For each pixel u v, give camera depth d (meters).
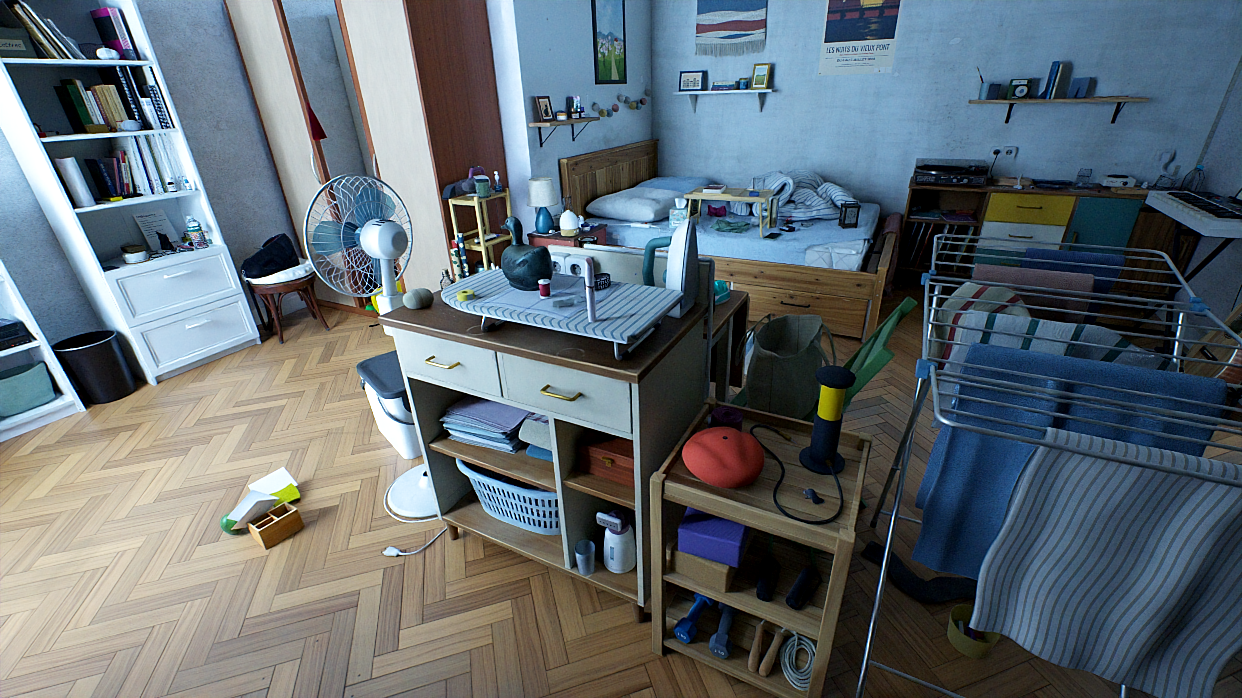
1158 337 1.015
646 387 1.200
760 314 3.336
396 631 1.532
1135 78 3.193
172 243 3.090
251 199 3.498
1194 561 0.653
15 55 2.354
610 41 3.835
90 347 2.632
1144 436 0.921
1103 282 1.359
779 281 3.189
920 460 2.145
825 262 3.055
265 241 3.263
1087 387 0.938
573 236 3.261
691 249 1.328
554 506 1.609
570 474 1.452
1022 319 1.103
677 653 1.447
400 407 2.130
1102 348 1.056
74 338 2.749
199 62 3.119
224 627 1.560
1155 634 0.711
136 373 2.971
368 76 2.846
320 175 3.352
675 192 3.870
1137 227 3.154
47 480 2.201
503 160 3.353
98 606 1.638
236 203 3.424
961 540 1.168
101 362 2.683
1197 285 2.994
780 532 1.083
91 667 1.461
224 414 2.625
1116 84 3.241
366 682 1.401
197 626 1.566
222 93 3.248
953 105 3.649
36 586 1.714
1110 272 1.343
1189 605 0.683
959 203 3.841
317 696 1.372
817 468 1.236
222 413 2.634
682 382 1.420
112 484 2.165
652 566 1.305
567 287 1.354
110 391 2.747
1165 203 2.733
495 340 1.289
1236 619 0.668
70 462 2.308
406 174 3.008
